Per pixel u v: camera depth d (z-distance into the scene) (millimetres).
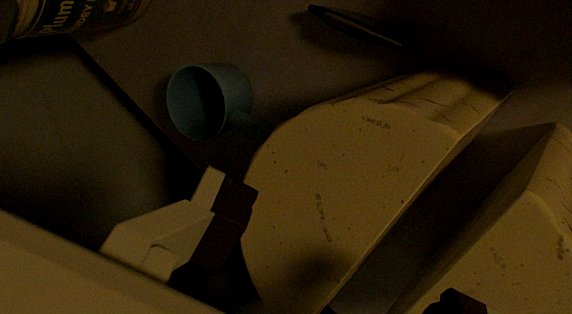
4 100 432
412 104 188
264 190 225
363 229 204
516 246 173
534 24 262
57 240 83
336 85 330
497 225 175
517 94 274
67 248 83
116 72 437
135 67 423
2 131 407
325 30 325
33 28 327
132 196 427
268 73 355
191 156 414
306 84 341
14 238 79
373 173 195
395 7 298
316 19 326
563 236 165
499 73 276
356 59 318
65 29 354
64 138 436
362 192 200
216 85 380
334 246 213
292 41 339
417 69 300
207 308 87
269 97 360
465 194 302
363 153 195
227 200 122
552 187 182
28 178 387
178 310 83
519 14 265
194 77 373
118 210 409
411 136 184
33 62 486
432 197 314
